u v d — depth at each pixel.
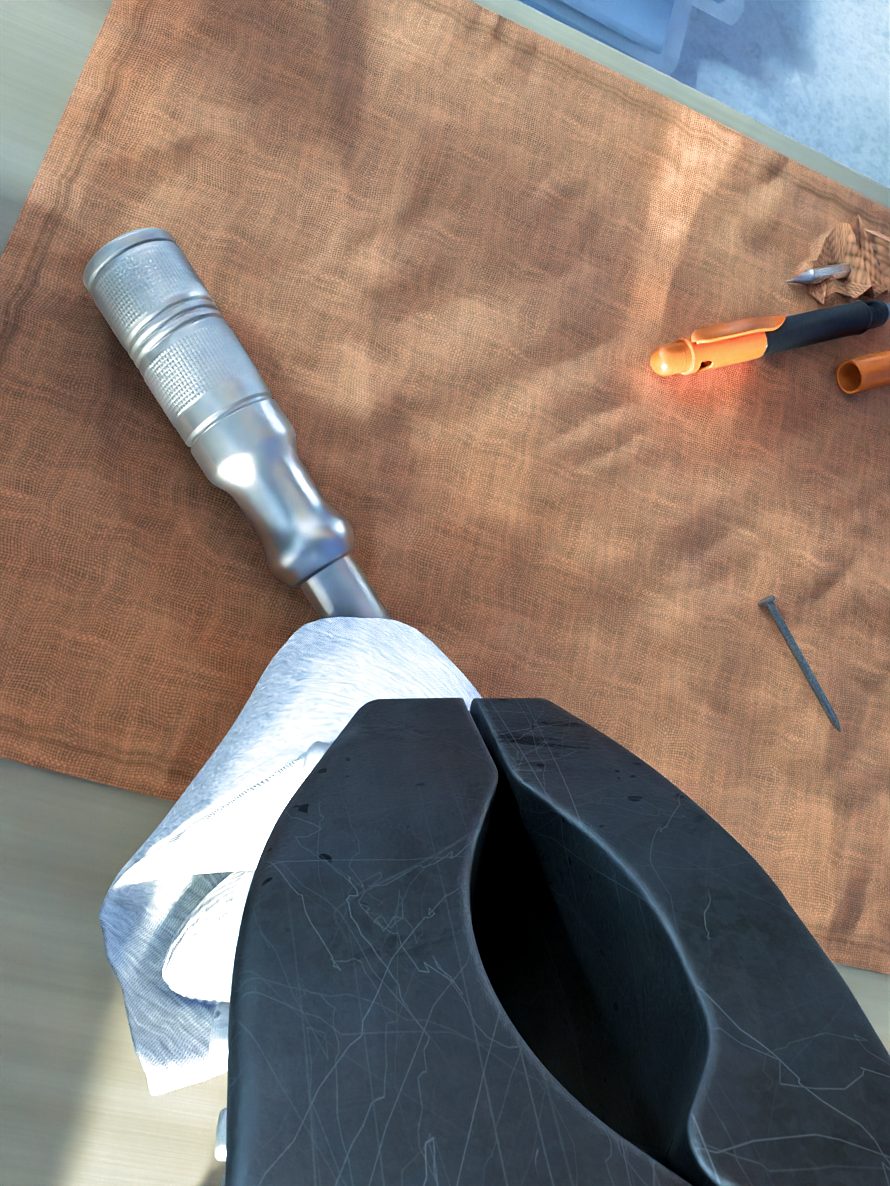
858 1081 0.085
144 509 0.249
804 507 0.317
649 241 0.316
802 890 0.290
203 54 0.277
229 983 0.224
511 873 0.129
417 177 0.293
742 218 0.331
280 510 0.236
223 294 0.266
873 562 0.322
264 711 0.201
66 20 0.267
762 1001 0.091
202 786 0.196
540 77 0.314
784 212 0.338
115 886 0.208
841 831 0.299
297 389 0.268
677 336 0.313
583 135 0.316
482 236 0.296
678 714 0.288
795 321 0.315
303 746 0.165
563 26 0.323
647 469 0.300
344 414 0.271
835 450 0.325
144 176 0.265
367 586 0.243
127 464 0.249
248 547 0.256
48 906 0.226
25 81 0.260
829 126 0.525
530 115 0.310
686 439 0.307
